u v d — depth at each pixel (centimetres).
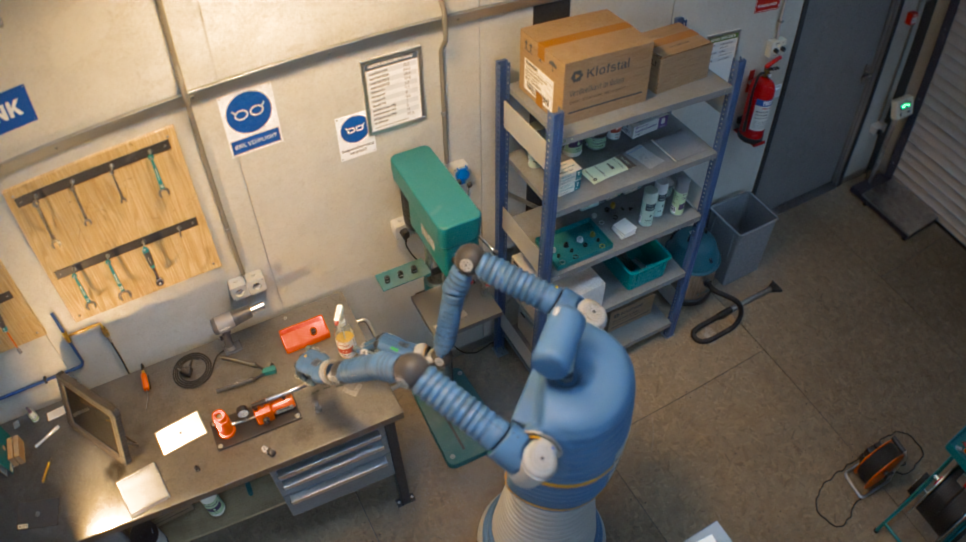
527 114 298.8
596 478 217.1
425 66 258.4
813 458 338.3
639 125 304.2
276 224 274.0
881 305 408.7
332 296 307.7
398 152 279.9
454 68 265.2
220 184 249.0
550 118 242.6
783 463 337.8
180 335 286.4
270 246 279.8
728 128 292.5
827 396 364.4
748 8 317.5
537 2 258.9
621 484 335.9
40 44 181.4
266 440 257.9
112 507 235.9
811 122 425.0
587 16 261.2
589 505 262.7
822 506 318.8
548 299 233.6
